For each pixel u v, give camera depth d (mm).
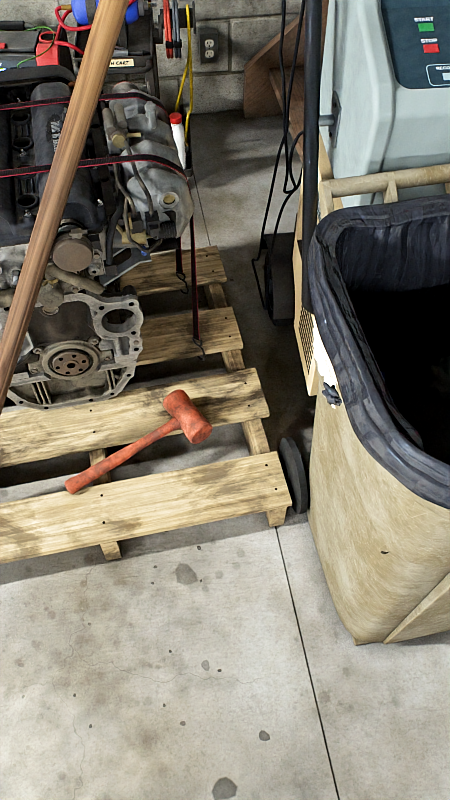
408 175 1128
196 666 1537
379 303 1239
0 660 1542
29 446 1723
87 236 1326
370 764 1426
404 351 1363
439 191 1261
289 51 2564
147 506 1629
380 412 871
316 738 1454
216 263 2109
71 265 1327
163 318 1976
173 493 1650
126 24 2083
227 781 1406
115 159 1362
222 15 2469
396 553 1076
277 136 2703
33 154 1442
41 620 1594
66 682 1515
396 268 1156
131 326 1598
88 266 1424
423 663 1544
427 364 1435
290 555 1691
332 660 1547
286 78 2562
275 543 1709
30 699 1495
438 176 1137
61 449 1719
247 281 2238
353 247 1116
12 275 1371
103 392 1791
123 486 1660
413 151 1177
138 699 1496
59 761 1425
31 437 1739
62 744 1444
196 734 1457
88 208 1319
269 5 2469
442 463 793
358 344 938
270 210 2444
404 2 1155
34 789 1395
